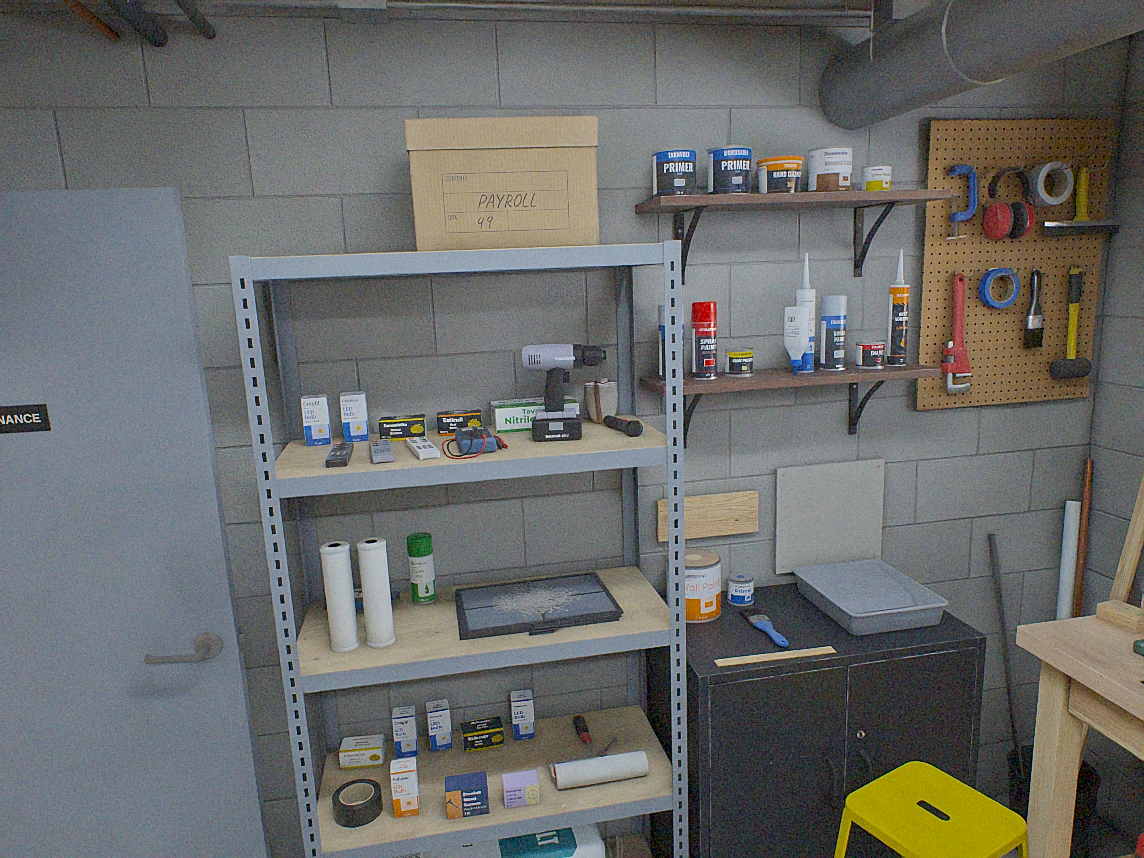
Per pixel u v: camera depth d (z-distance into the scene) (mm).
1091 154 2215
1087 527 2412
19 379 1684
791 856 1960
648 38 1946
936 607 1991
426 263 1546
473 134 1564
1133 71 2191
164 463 1756
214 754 1907
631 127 1980
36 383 1690
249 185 1838
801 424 2231
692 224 1945
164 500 1772
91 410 1714
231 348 1900
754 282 2122
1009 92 2157
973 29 1489
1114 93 2219
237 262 1477
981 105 2149
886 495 2330
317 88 1826
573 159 1602
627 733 2155
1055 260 2259
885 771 1965
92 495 1751
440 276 1961
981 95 2143
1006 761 2617
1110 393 2348
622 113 1969
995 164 2165
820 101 2058
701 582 2060
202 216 1831
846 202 1944
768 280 2129
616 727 2186
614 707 2293
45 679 1820
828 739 1913
